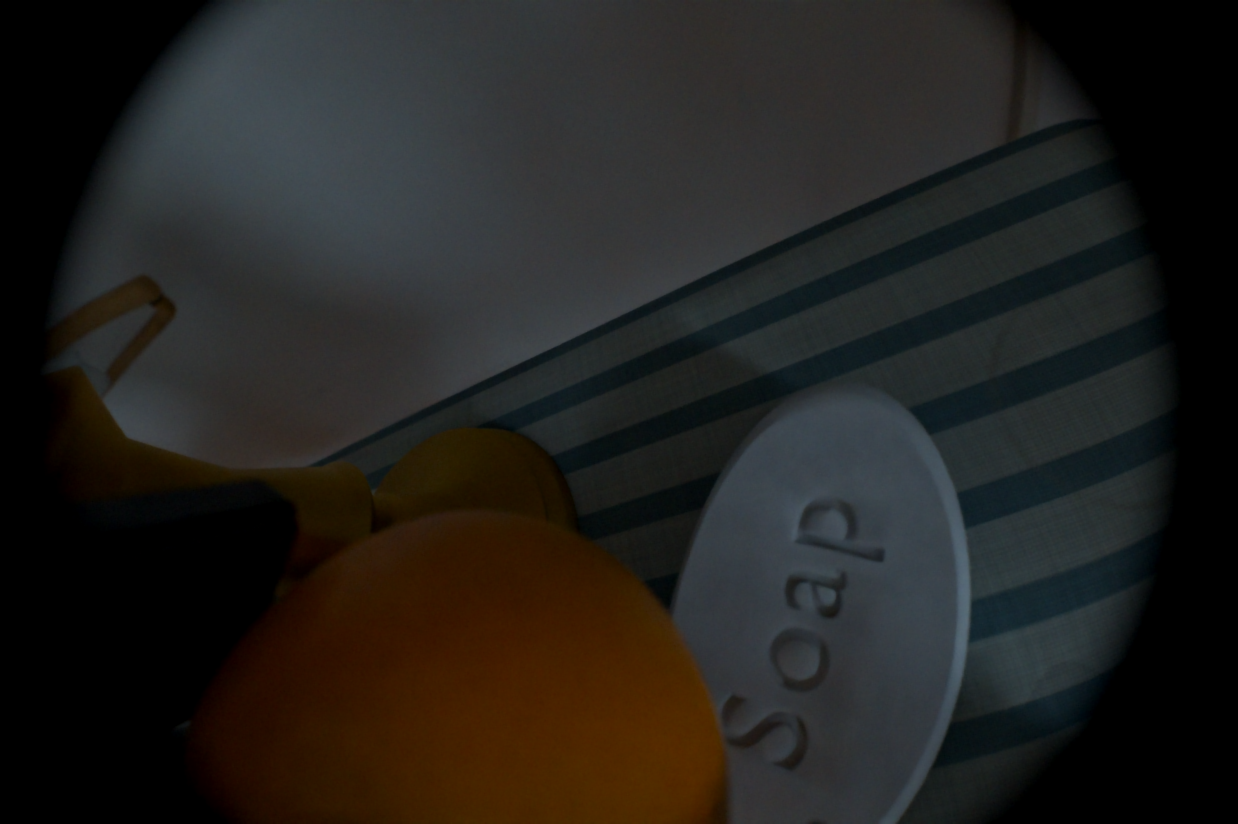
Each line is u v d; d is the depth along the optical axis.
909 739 0.072
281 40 0.218
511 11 0.231
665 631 0.054
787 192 0.365
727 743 0.083
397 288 0.386
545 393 0.169
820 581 0.089
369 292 0.384
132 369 0.401
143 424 0.476
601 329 0.169
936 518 0.080
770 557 0.093
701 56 0.267
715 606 0.095
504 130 0.289
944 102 0.309
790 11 0.249
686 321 0.152
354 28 0.223
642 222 0.370
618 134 0.304
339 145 0.276
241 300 0.363
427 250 0.358
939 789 0.085
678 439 0.139
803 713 0.080
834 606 0.086
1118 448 0.090
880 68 0.284
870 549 0.086
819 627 0.085
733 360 0.140
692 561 0.100
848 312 0.129
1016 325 0.108
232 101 0.237
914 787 0.069
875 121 0.318
